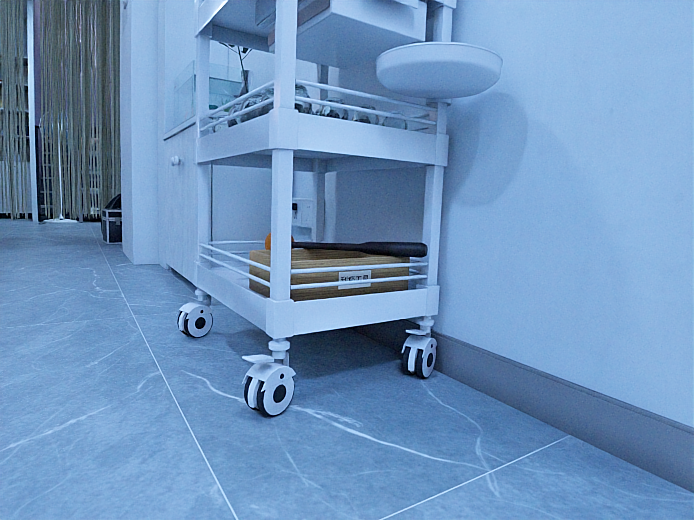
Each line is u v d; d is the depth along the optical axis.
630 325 0.595
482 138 0.801
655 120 0.557
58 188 3.312
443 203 0.892
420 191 0.949
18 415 0.649
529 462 0.589
